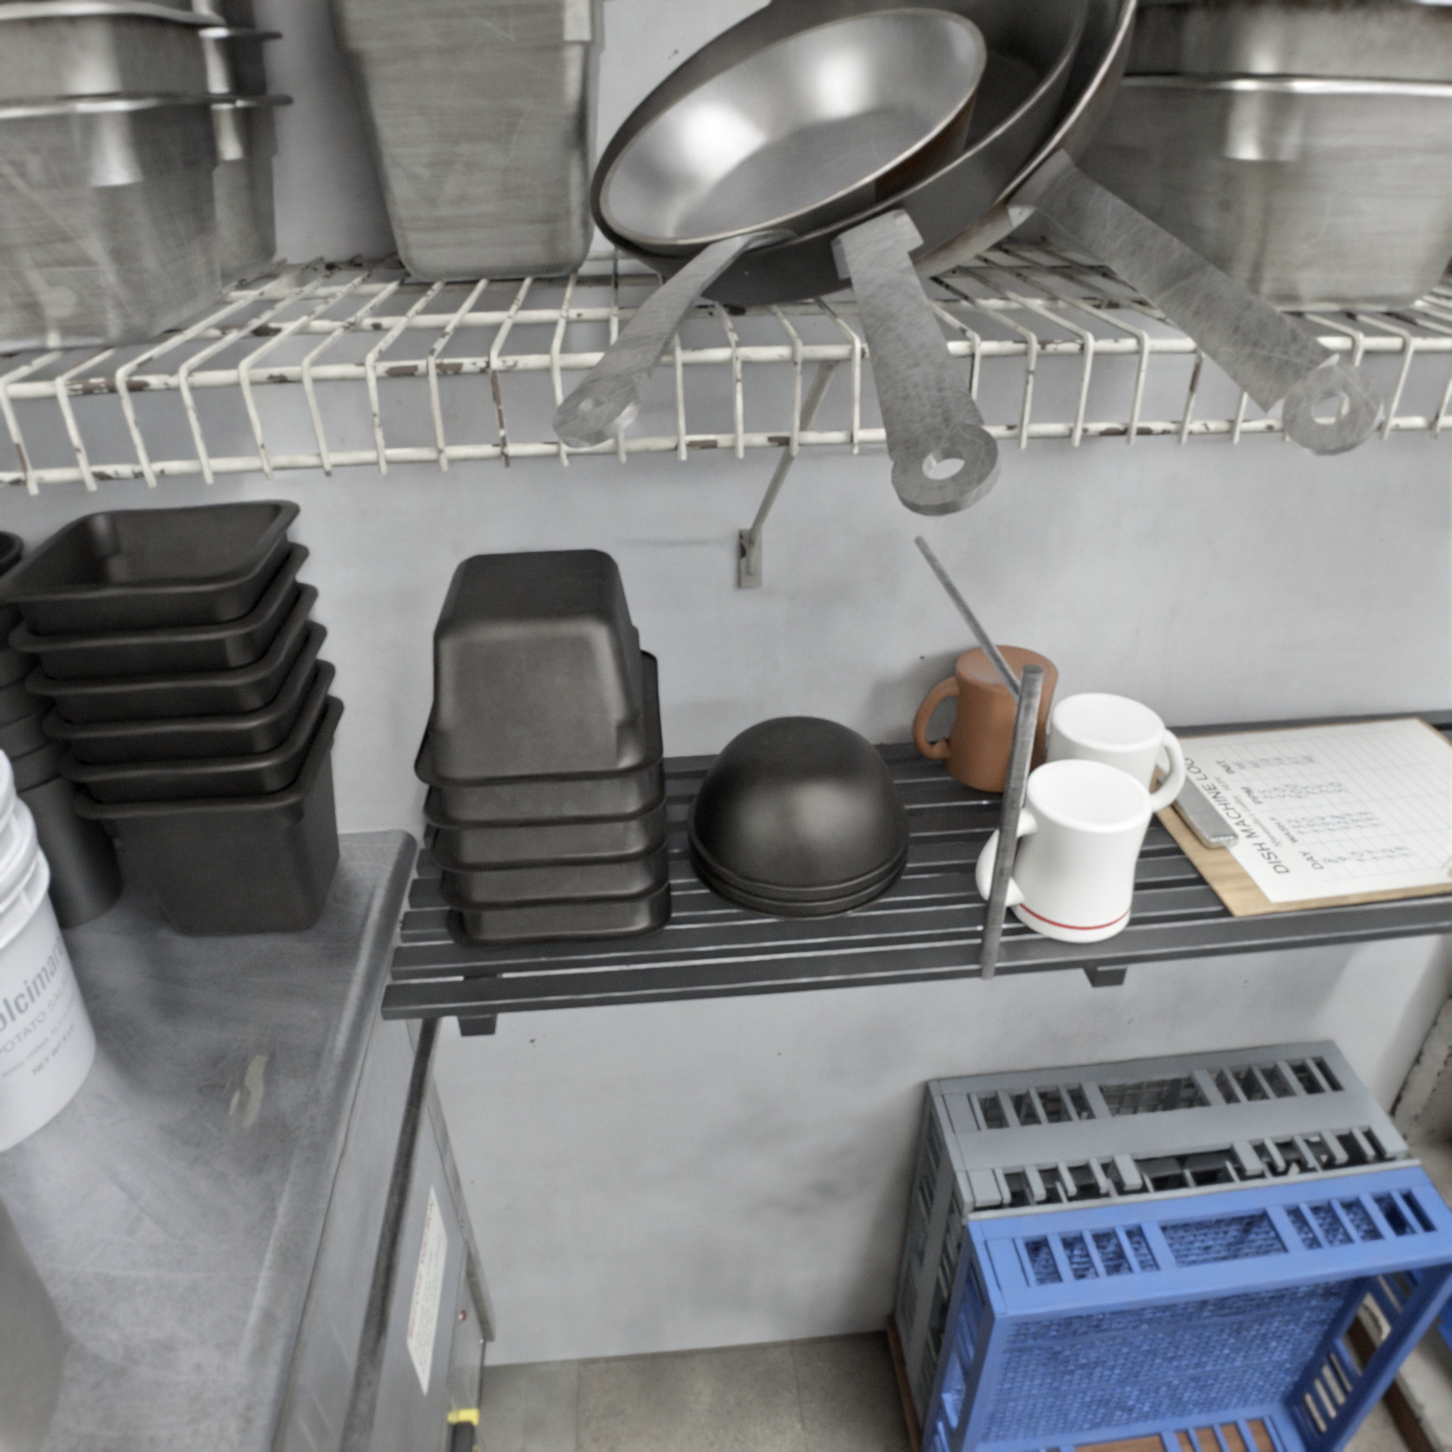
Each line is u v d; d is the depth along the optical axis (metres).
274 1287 0.591
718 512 0.839
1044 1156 1.114
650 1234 1.324
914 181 0.453
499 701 0.651
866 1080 1.206
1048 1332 1.169
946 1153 1.134
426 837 0.842
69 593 0.652
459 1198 1.214
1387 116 0.434
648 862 0.729
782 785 0.737
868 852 0.748
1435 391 0.837
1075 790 0.717
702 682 0.918
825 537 0.858
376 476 0.800
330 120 0.674
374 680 0.889
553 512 0.827
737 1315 1.441
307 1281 0.611
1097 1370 1.229
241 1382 0.543
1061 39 0.481
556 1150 1.223
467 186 0.558
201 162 0.490
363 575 0.840
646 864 0.727
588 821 0.680
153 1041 0.749
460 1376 1.197
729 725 0.943
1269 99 0.432
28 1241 0.612
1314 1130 1.130
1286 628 0.942
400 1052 0.998
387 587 0.847
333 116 0.673
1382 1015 1.237
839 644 0.910
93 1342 0.560
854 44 0.545
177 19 0.432
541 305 0.747
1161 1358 1.237
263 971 0.811
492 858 0.704
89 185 0.410
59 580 0.726
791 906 0.752
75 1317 0.572
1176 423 0.475
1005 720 0.847
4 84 0.389
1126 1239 1.031
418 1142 0.847
